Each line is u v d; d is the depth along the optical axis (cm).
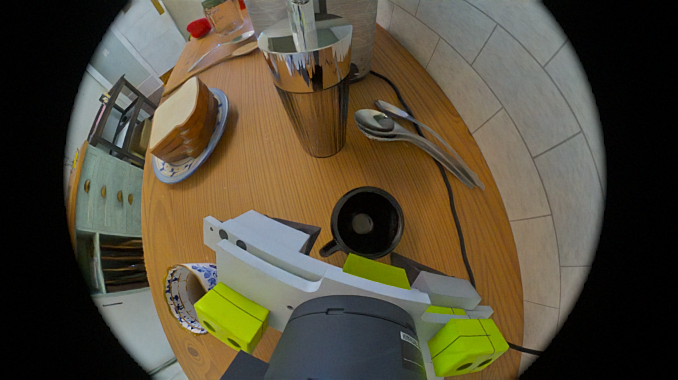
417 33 22.7
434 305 6.9
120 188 68.0
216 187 20.3
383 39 29.3
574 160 6.4
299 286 5.7
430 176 19.9
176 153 19.3
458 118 22.6
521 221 14.9
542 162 10.7
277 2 10.4
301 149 21.5
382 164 20.5
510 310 12.9
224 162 21.4
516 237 15.8
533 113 10.4
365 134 20.7
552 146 9.0
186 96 18.0
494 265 15.7
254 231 8.1
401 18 24.0
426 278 8.1
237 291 6.3
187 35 134.4
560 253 8.0
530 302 11.2
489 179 19.4
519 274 14.5
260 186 20.2
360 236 17.3
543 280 9.9
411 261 12.3
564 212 8.1
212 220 8.7
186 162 20.5
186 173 19.0
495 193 18.7
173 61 145.7
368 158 20.8
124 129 81.0
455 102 22.4
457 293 6.9
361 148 21.2
